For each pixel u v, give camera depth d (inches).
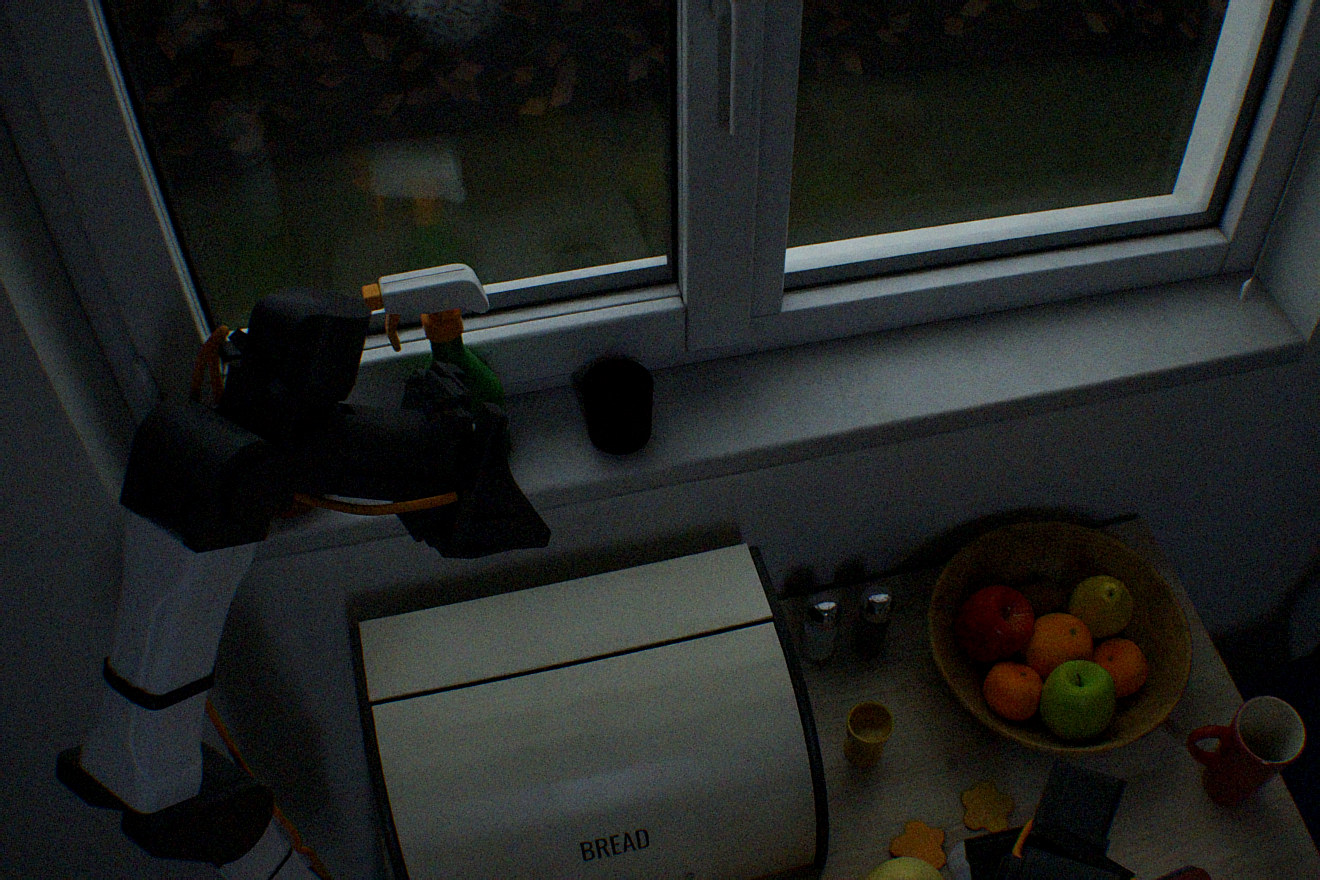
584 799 39.75
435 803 39.04
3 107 32.20
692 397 46.41
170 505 25.35
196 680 26.83
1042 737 45.49
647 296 44.38
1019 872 29.94
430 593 46.62
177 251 37.78
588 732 40.20
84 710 47.54
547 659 41.43
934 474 48.50
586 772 39.84
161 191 36.57
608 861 40.26
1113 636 48.88
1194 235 49.82
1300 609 69.83
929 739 46.95
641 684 41.04
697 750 40.41
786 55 37.84
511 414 45.93
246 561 26.39
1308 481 57.51
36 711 46.88
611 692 40.85
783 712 41.02
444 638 41.99
